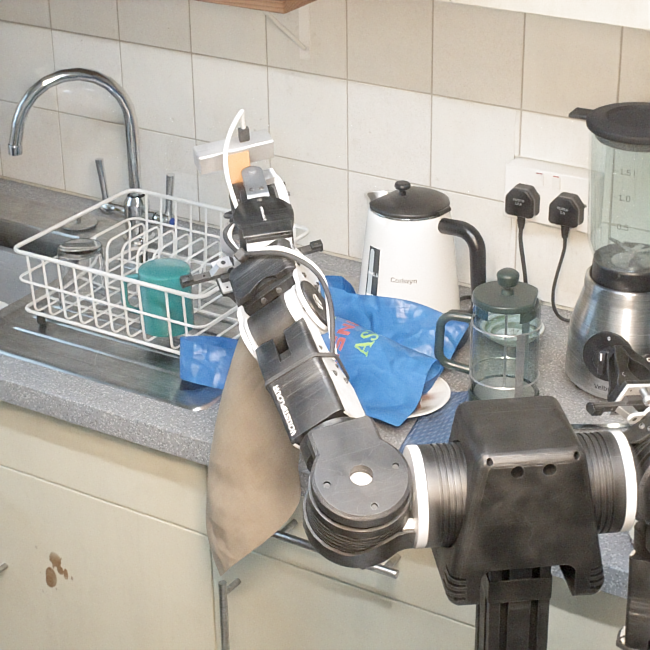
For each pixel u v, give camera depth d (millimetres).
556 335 2473
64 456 2417
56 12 2884
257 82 2710
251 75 2711
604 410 1762
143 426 2246
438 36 2497
